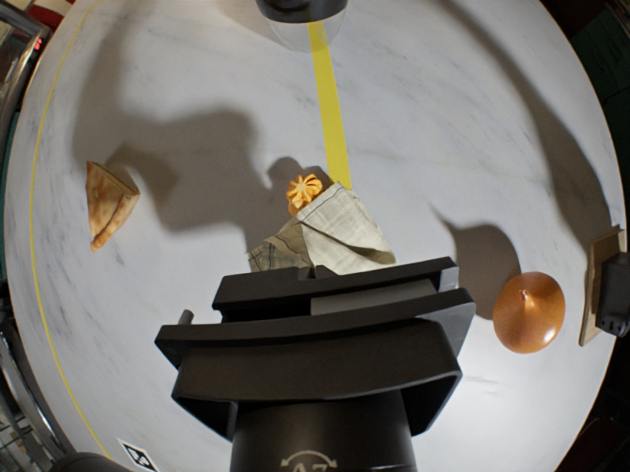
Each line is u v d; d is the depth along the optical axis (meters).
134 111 0.221
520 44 0.187
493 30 0.190
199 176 0.216
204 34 0.214
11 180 0.256
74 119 0.231
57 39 0.250
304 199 0.186
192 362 0.066
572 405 0.185
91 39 0.232
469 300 0.065
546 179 0.192
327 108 0.207
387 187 0.205
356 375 0.057
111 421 0.237
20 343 0.315
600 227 0.184
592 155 0.182
